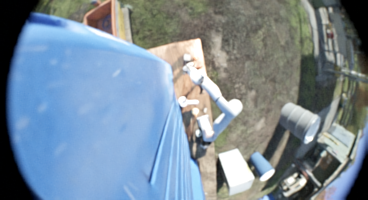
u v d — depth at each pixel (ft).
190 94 3.586
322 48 4.213
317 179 6.362
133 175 0.409
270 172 5.369
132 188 0.357
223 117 2.282
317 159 7.294
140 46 4.540
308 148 9.108
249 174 4.751
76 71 0.212
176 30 4.410
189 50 3.103
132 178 0.392
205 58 4.944
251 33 4.452
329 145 6.403
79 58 0.219
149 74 1.008
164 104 1.436
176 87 3.487
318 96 5.998
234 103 1.882
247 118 6.201
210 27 4.387
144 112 0.752
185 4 3.906
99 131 0.296
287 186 9.541
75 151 0.169
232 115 1.838
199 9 4.026
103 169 0.252
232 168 5.580
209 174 5.164
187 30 4.432
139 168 0.485
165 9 3.956
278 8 3.633
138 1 3.603
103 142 0.301
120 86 0.491
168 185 0.814
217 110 5.893
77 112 0.211
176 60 3.194
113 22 1.894
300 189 8.030
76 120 0.202
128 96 0.563
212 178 5.348
